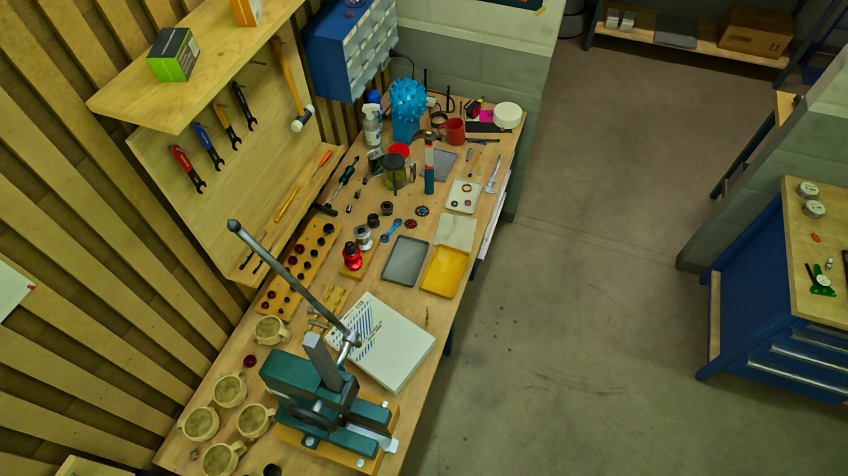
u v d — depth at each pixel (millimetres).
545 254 2858
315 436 1301
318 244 1775
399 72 2339
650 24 3960
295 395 1156
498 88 2216
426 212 1904
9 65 772
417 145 2120
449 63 2198
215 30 1028
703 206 3073
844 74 1674
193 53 952
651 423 2305
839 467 2196
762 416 2325
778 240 2093
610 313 2638
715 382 2420
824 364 1898
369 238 1765
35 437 1016
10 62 767
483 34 2026
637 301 2681
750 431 2285
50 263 935
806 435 2276
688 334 2568
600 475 2174
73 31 839
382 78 2286
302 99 1555
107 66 918
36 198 877
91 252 1017
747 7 3730
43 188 884
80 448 1120
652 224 2989
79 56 861
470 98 2317
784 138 1937
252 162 1389
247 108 1267
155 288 1209
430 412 2331
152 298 1233
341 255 1787
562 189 3151
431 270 1746
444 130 2175
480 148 2110
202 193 1188
